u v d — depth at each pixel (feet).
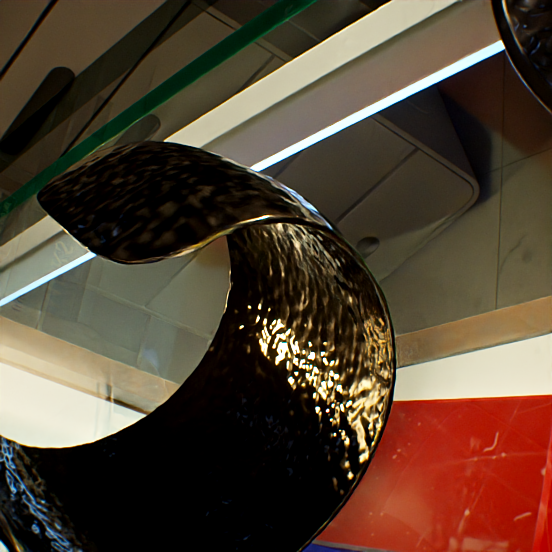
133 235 0.339
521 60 0.375
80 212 0.374
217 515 0.442
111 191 0.377
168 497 0.466
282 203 0.346
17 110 3.810
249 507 0.438
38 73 3.688
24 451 0.486
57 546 0.412
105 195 0.376
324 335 0.450
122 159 0.408
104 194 0.378
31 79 3.704
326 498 0.405
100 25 3.561
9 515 0.406
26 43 3.587
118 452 0.504
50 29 3.541
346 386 0.429
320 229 0.346
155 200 0.353
